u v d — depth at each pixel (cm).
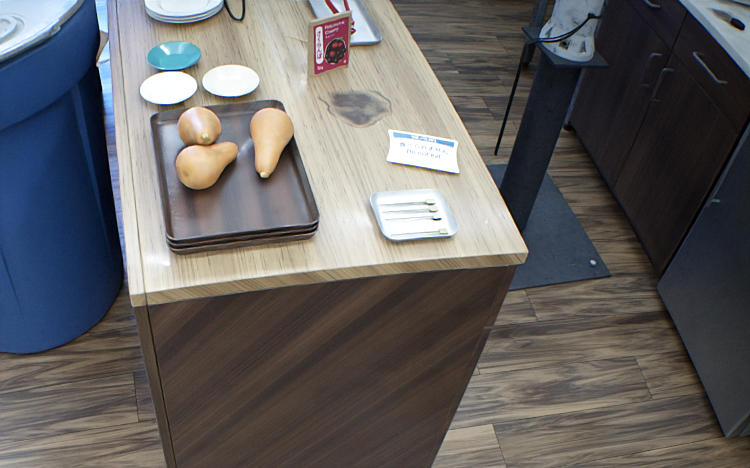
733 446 197.4
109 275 204.7
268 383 134.0
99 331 213.3
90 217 180.7
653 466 194.7
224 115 120.1
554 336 212.9
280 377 132.8
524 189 210.3
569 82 172.2
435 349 132.3
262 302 113.4
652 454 196.3
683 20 164.1
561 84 173.1
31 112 137.0
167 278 107.8
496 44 280.2
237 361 126.3
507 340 212.0
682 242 200.4
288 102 125.5
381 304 118.2
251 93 126.7
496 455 196.3
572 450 196.9
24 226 165.8
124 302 217.6
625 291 221.2
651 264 226.8
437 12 290.2
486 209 114.4
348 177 116.9
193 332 117.2
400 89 127.9
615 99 212.5
